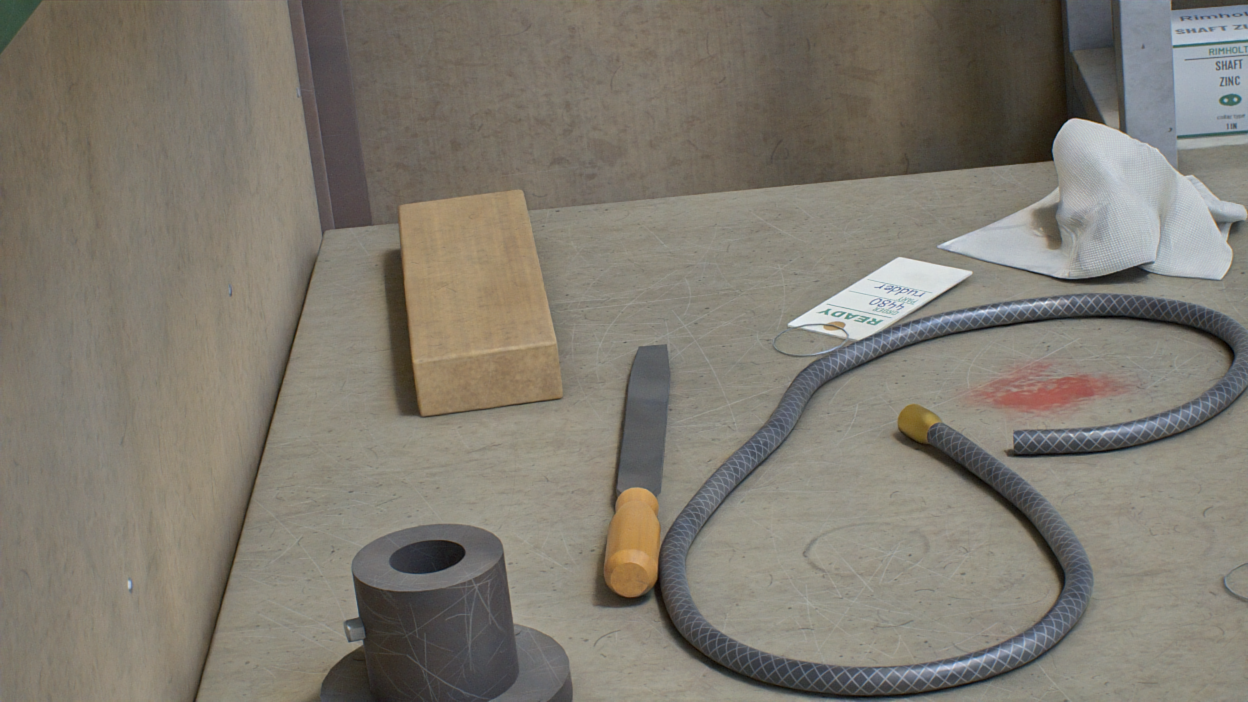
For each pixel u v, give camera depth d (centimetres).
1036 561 165.4
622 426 188.0
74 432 143.2
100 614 144.9
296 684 160.9
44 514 135.7
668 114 255.6
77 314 146.3
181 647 163.7
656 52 253.6
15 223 135.5
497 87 254.8
